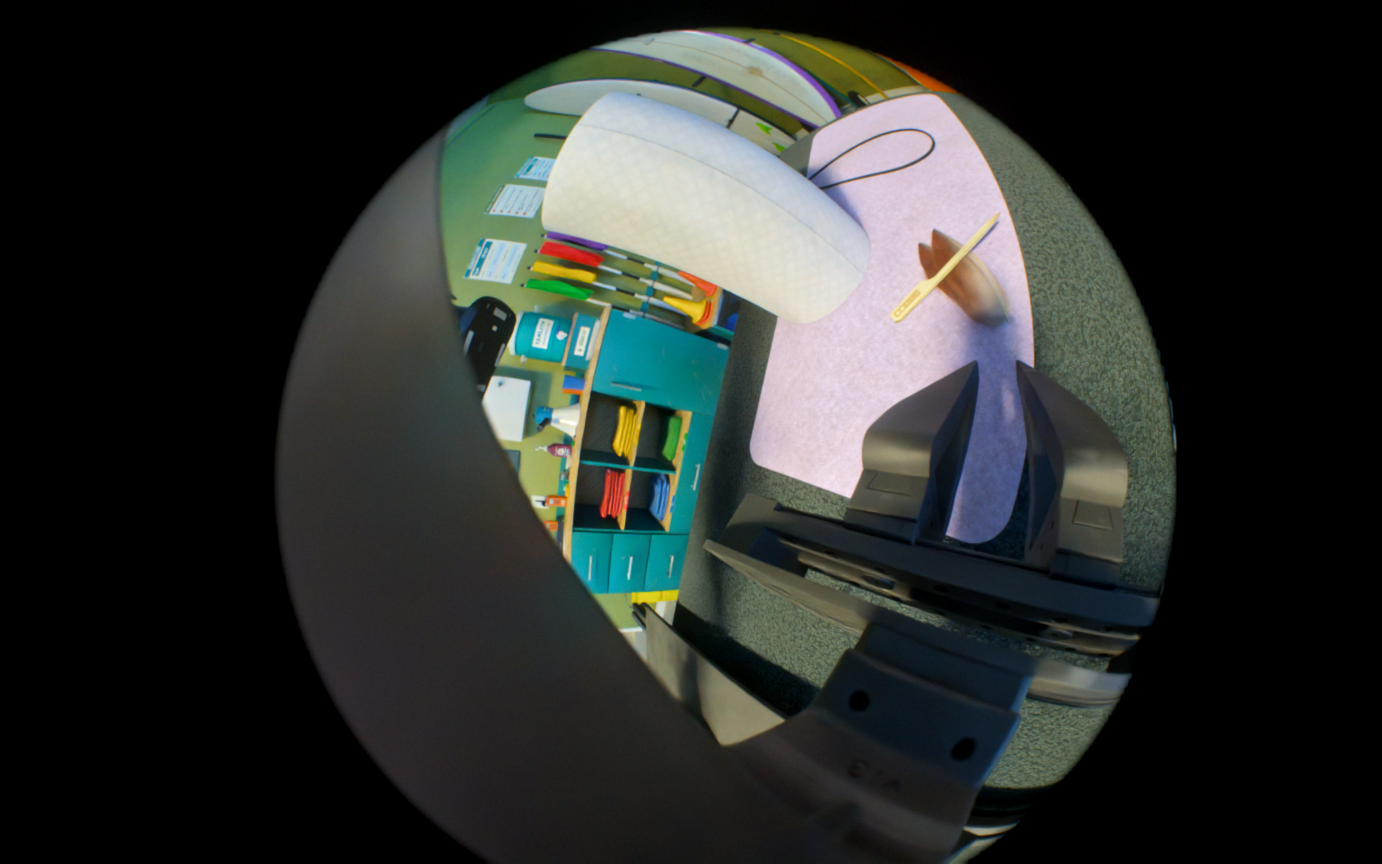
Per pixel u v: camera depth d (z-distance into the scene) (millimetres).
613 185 100
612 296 1605
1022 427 97
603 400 1757
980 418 118
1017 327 93
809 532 76
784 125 1189
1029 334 87
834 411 208
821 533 73
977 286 105
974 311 113
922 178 117
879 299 173
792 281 183
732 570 303
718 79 588
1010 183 53
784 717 169
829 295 195
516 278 1244
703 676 263
